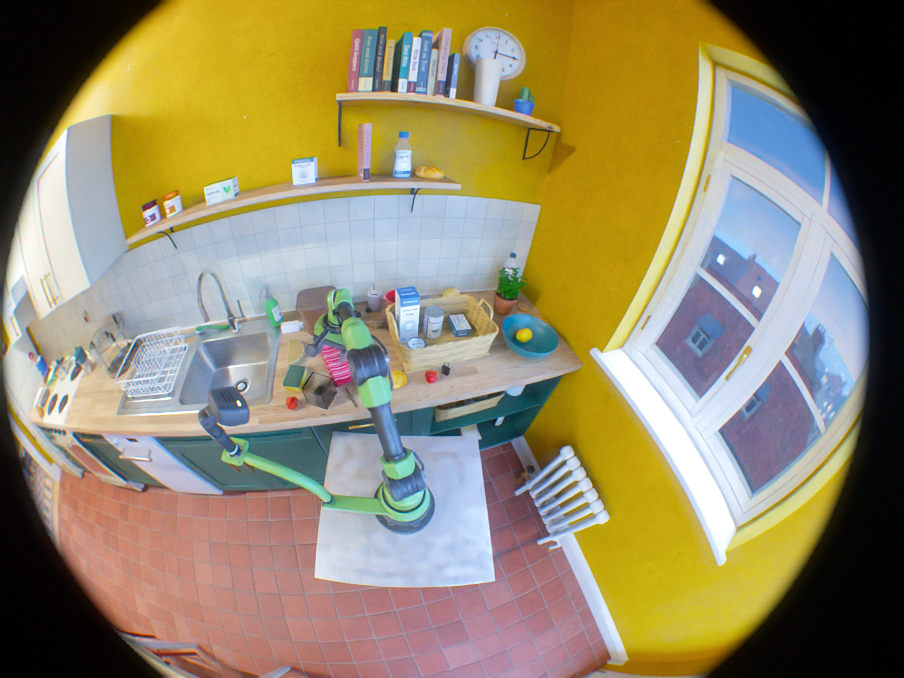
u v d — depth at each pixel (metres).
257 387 1.020
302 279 1.087
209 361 0.996
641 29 0.253
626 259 0.794
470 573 0.558
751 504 0.318
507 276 1.213
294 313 1.153
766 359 0.373
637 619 0.511
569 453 1.065
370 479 0.755
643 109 0.492
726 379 0.506
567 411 1.217
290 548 1.058
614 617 0.655
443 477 0.787
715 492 0.478
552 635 0.740
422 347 0.890
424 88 0.590
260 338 1.052
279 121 0.633
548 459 1.382
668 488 0.630
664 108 0.414
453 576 0.550
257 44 0.367
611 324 0.915
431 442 0.878
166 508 0.921
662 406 0.781
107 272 0.579
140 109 0.261
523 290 1.467
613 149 0.693
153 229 0.523
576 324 1.109
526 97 0.704
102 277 0.569
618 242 0.812
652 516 0.671
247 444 0.469
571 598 0.917
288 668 0.428
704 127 0.348
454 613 0.902
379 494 0.605
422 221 1.087
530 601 0.940
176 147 0.493
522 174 1.051
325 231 0.984
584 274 1.015
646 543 0.661
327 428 0.904
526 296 1.449
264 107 0.571
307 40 0.438
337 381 0.876
